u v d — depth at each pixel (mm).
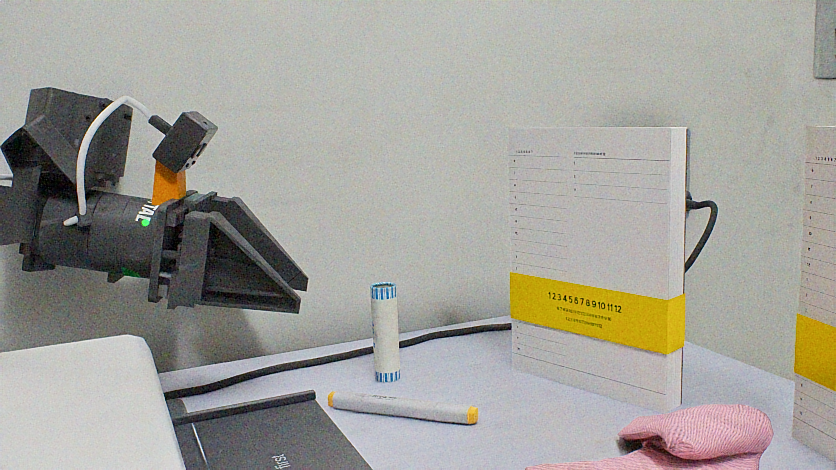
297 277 648
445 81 782
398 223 784
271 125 719
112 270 587
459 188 806
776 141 974
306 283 649
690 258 762
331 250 760
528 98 823
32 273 656
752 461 475
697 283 955
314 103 732
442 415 567
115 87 661
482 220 822
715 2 904
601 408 584
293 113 725
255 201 723
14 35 625
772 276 1006
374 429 564
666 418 481
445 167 796
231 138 706
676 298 561
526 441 534
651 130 543
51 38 636
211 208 634
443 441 540
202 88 690
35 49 633
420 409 573
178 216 564
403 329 803
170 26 671
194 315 716
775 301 1014
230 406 524
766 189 979
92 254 575
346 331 778
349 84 743
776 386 611
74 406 404
